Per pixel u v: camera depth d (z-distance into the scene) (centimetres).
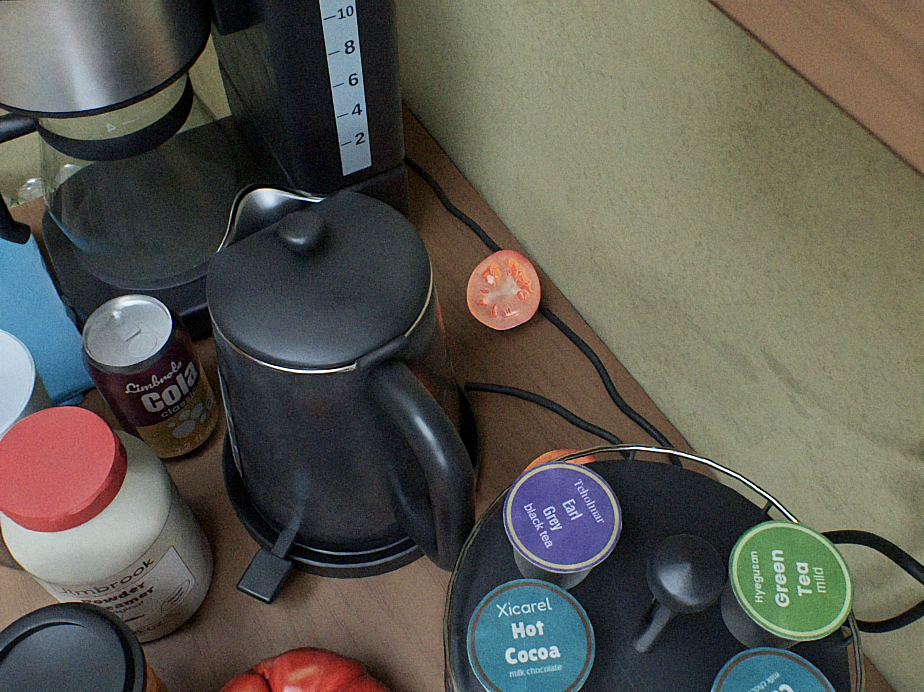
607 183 62.2
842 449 52.5
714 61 47.5
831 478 54.7
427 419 44.7
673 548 33.6
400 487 55.9
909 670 56.4
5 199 167.1
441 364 53.0
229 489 62.4
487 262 72.0
